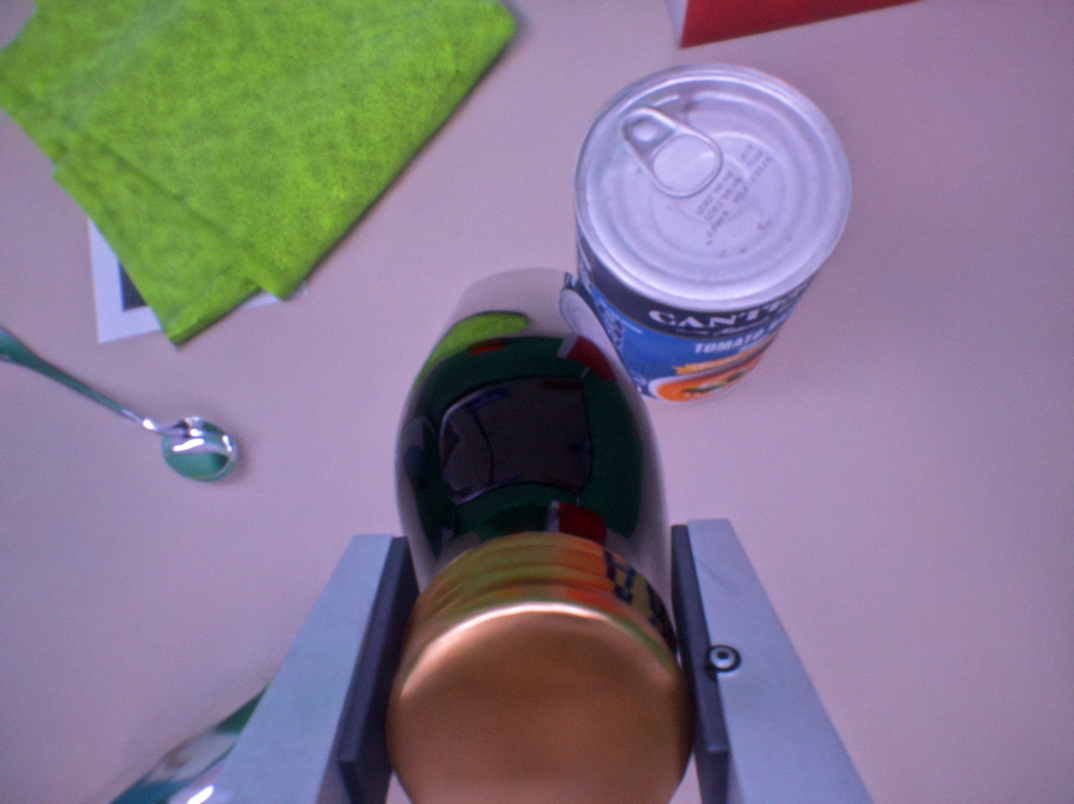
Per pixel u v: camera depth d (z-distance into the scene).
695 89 0.283
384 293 0.391
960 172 0.387
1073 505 0.345
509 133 0.409
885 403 0.361
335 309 0.391
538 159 0.404
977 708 0.327
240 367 0.387
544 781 0.085
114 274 0.404
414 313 0.388
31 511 0.375
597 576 0.089
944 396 0.360
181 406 0.384
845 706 0.331
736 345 0.299
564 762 0.085
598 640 0.081
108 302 0.400
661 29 0.419
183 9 0.402
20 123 0.426
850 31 0.411
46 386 0.391
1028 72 0.398
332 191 0.380
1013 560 0.341
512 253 0.392
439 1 0.395
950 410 0.359
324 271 0.396
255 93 0.394
